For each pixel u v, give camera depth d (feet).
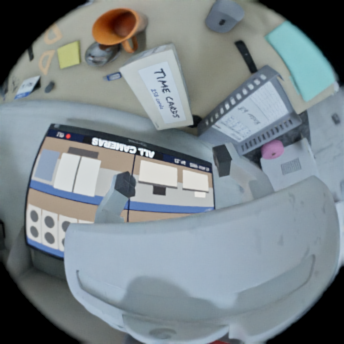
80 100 0.907
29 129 0.552
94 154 0.721
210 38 0.434
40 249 0.312
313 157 1.084
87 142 0.710
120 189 0.291
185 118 0.914
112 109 1.150
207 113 1.220
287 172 1.609
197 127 1.460
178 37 0.457
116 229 0.191
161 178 0.927
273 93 0.734
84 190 0.627
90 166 0.687
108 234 0.187
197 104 1.111
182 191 0.985
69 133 0.646
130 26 0.313
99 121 1.039
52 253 0.363
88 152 0.701
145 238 0.165
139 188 0.820
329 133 1.227
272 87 0.675
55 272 0.402
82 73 0.611
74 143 0.657
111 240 0.179
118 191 0.299
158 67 0.501
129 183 0.324
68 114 0.861
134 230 0.179
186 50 0.567
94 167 0.700
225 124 1.327
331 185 1.243
